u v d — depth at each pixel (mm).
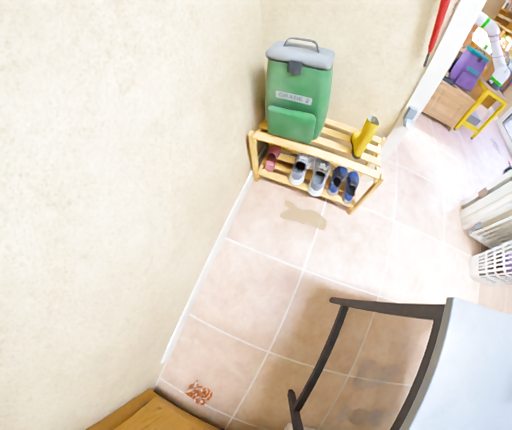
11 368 114
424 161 1145
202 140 559
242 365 801
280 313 894
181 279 744
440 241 909
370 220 1026
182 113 428
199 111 486
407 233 965
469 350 144
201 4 281
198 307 938
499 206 577
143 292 514
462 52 714
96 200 290
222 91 542
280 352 813
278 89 602
